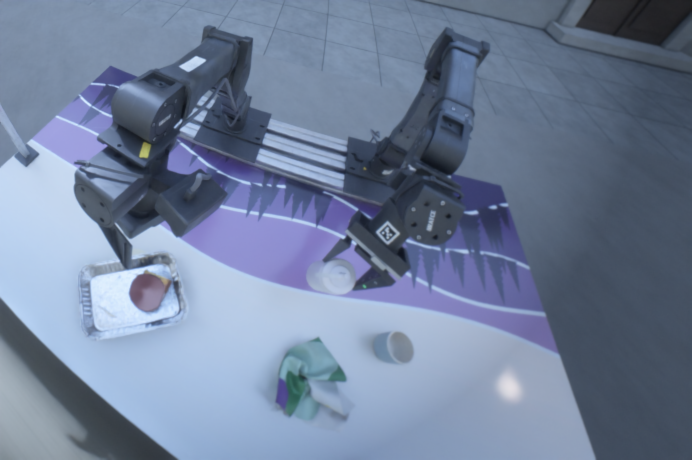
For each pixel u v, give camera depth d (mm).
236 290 438
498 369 192
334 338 319
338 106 1705
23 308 407
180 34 2628
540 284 521
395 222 260
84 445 235
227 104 642
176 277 457
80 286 433
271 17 2765
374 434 184
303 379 267
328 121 1615
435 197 207
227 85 450
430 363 237
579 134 953
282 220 562
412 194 236
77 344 355
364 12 2688
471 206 447
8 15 3150
